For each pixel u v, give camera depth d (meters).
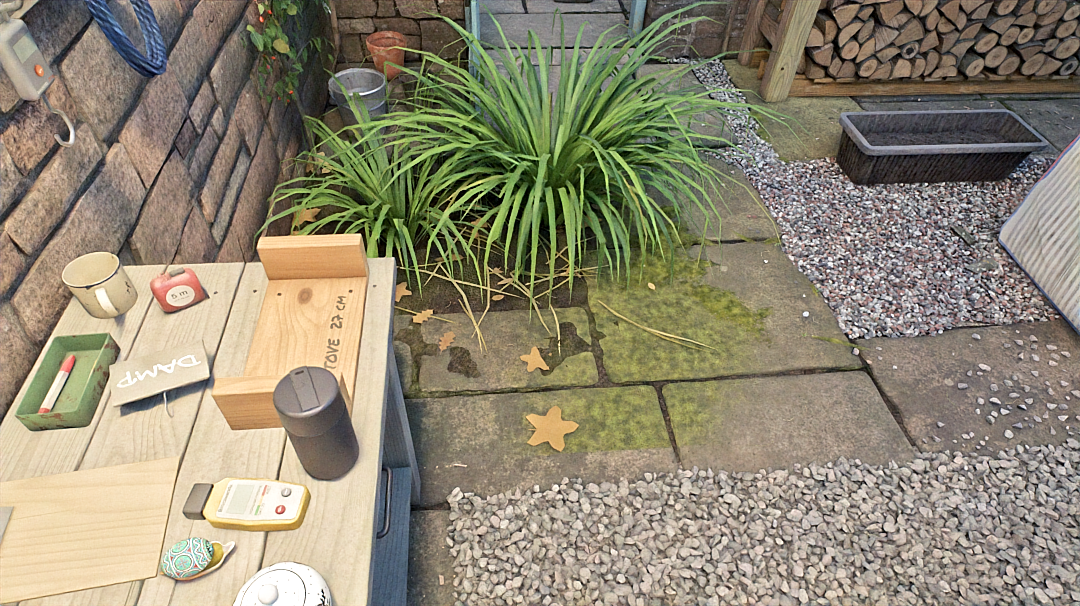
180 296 1.042
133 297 1.063
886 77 3.183
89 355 0.991
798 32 2.968
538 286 2.269
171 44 1.528
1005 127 2.825
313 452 0.799
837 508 1.706
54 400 0.923
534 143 2.427
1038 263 2.300
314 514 0.829
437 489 1.708
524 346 2.057
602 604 1.518
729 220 2.549
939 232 2.543
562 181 2.187
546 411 1.890
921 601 1.556
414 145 2.842
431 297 2.204
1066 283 2.184
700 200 2.635
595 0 4.069
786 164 2.856
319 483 0.859
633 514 1.687
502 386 1.948
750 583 1.565
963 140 2.805
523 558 1.592
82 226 1.131
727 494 1.721
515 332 2.098
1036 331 2.188
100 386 0.939
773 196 2.673
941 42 3.087
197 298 1.063
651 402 1.928
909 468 1.802
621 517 1.679
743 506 1.706
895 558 1.615
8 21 0.875
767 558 1.618
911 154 2.596
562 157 2.067
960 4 2.959
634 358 2.045
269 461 0.879
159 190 1.416
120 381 0.913
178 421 0.918
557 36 3.678
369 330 1.050
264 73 1.988
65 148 1.095
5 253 0.945
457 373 1.973
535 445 1.809
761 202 2.641
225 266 1.143
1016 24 3.125
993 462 1.821
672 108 3.154
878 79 3.222
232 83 1.895
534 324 2.125
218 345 1.022
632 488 1.737
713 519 1.682
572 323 2.135
